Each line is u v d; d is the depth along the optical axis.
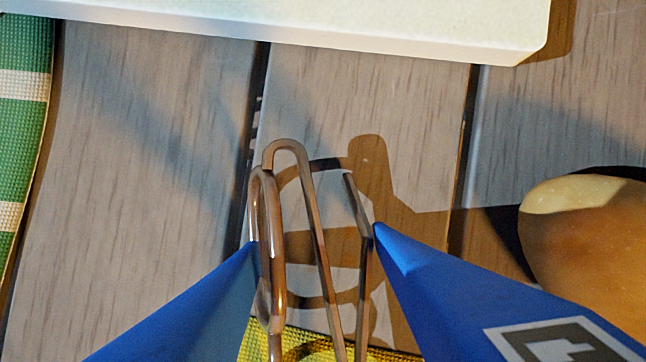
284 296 0.136
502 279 0.083
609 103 0.175
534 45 0.157
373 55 0.178
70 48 0.181
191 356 0.077
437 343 0.079
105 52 0.181
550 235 0.146
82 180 0.179
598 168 0.174
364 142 0.177
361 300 0.151
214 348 0.090
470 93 0.192
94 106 0.180
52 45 0.179
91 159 0.179
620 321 0.136
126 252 0.177
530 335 0.061
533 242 0.152
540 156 0.175
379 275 0.174
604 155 0.175
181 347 0.077
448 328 0.071
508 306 0.071
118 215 0.178
